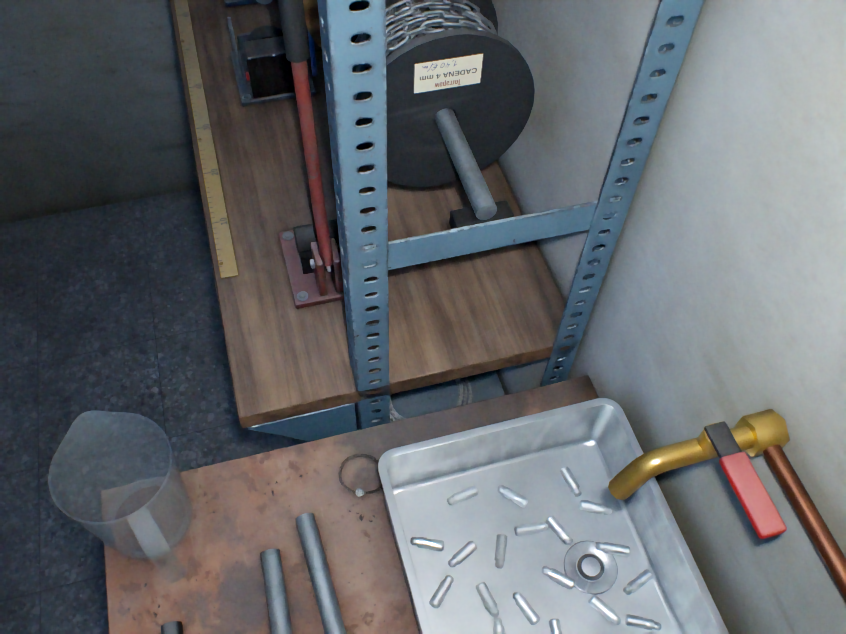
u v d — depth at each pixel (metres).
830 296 0.535
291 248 1.045
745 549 0.715
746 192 0.602
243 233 1.070
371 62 0.554
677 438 0.800
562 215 0.768
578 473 0.911
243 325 0.984
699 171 0.659
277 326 0.985
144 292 2.118
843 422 0.548
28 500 1.777
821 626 0.624
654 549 0.837
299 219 1.087
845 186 0.499
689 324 0.730
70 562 1.700
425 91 0.778
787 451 0.620
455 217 0.751
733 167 0.612
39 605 1.646
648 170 0.743
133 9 1.830
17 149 2.053
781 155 0.553
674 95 0.671
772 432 0.612
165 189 2.308
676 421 0.795
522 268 1.048
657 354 0.805
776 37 0.532
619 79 0.760
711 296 0.682
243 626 0.817
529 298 1.020
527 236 0.780
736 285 0.642
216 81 1.250
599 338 0.946
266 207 1.099
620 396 0.921
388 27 0.777
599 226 0.795
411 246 0.743
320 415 0.960
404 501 0.886
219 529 0.875
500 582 0.837
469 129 0.837
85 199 2.254
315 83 1.253
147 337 2.036
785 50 0.526
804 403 0.586
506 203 0.763
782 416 0.617
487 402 0.976
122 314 2.075
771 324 0.607
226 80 1.252
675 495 0.832
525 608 0.812
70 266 2.162
